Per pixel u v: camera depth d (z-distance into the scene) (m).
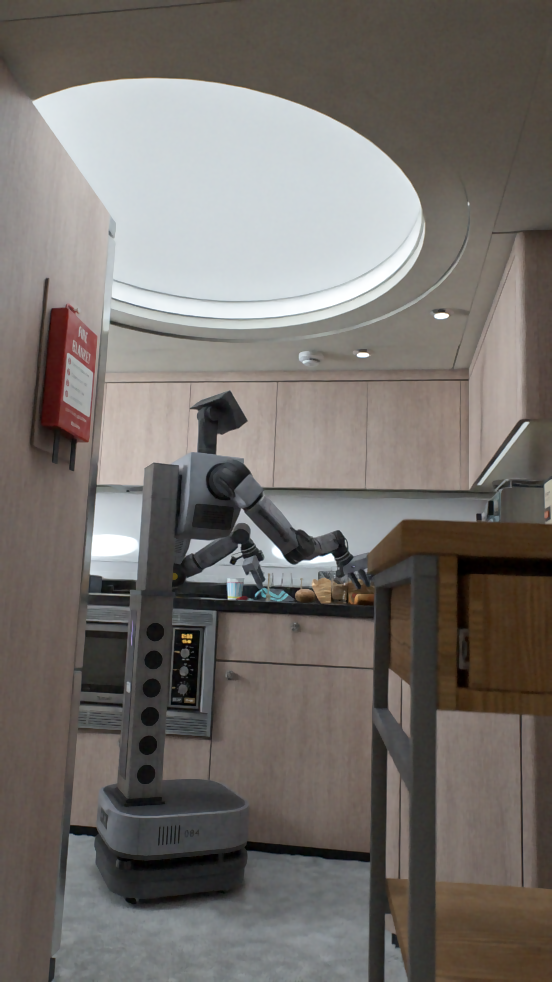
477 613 0.723
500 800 1.775
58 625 1.716
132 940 1.935
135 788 2.285
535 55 1.368
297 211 2.168
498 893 1.111
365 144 1.842
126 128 1.819
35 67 1.470
